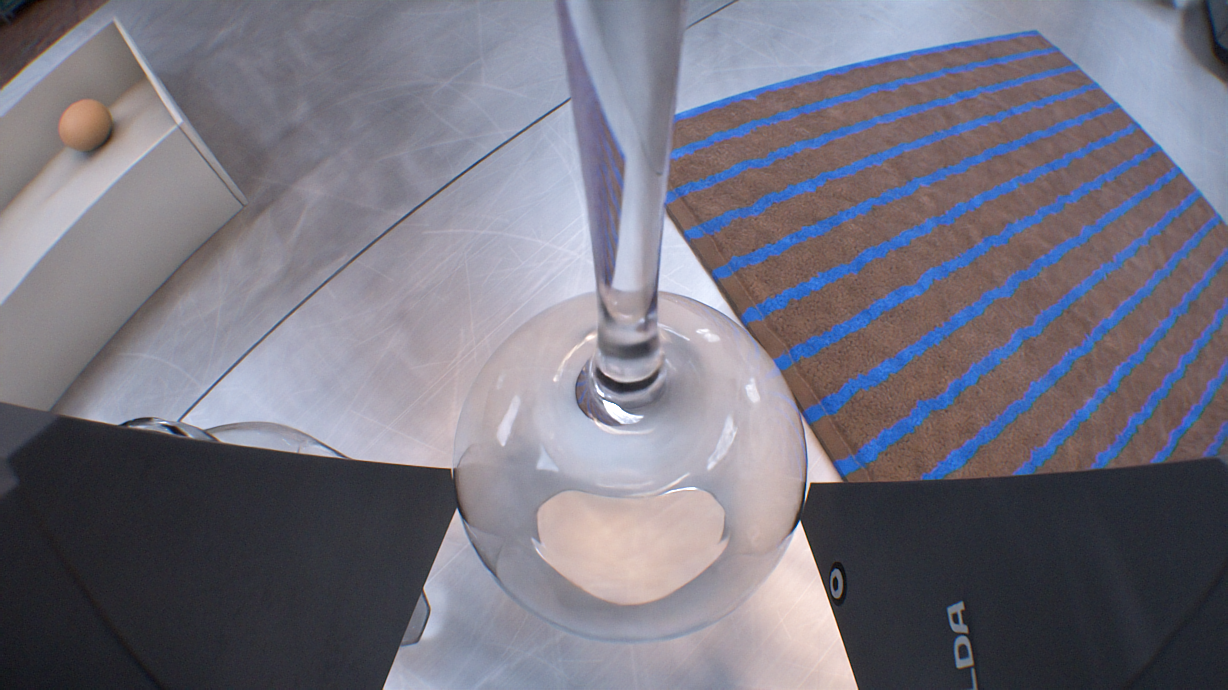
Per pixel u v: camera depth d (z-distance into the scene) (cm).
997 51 31.9
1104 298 22.2
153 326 23.6
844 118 27.7
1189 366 20.2
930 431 19.7
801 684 16.2
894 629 6.5
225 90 32.9
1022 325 21.6
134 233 21.7
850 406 20.3
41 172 31.2
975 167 26.1
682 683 16.5
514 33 32.8
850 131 27.2
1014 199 25.1
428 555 9.5
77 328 21.1
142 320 23.8
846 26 32.9
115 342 23.3
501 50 31.9
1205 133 30.1
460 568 18.4
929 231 24.1
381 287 24.0
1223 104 32.9
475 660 16.9
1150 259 23.3
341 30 35.0
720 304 23.0
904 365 21.0
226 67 34.5
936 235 24.0
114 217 20.2
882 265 23.2
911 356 21.2
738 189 25.3
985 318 21.9
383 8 36.0
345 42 34.0
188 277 24.9
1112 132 28.4
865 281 22.9
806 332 21.8
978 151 26.7
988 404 20.0
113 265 21.5
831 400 20.5
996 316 21.9
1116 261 23.2
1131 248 23.7
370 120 29.5
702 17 33.1
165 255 24.0
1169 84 33.2
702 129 27.3
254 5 39.5
